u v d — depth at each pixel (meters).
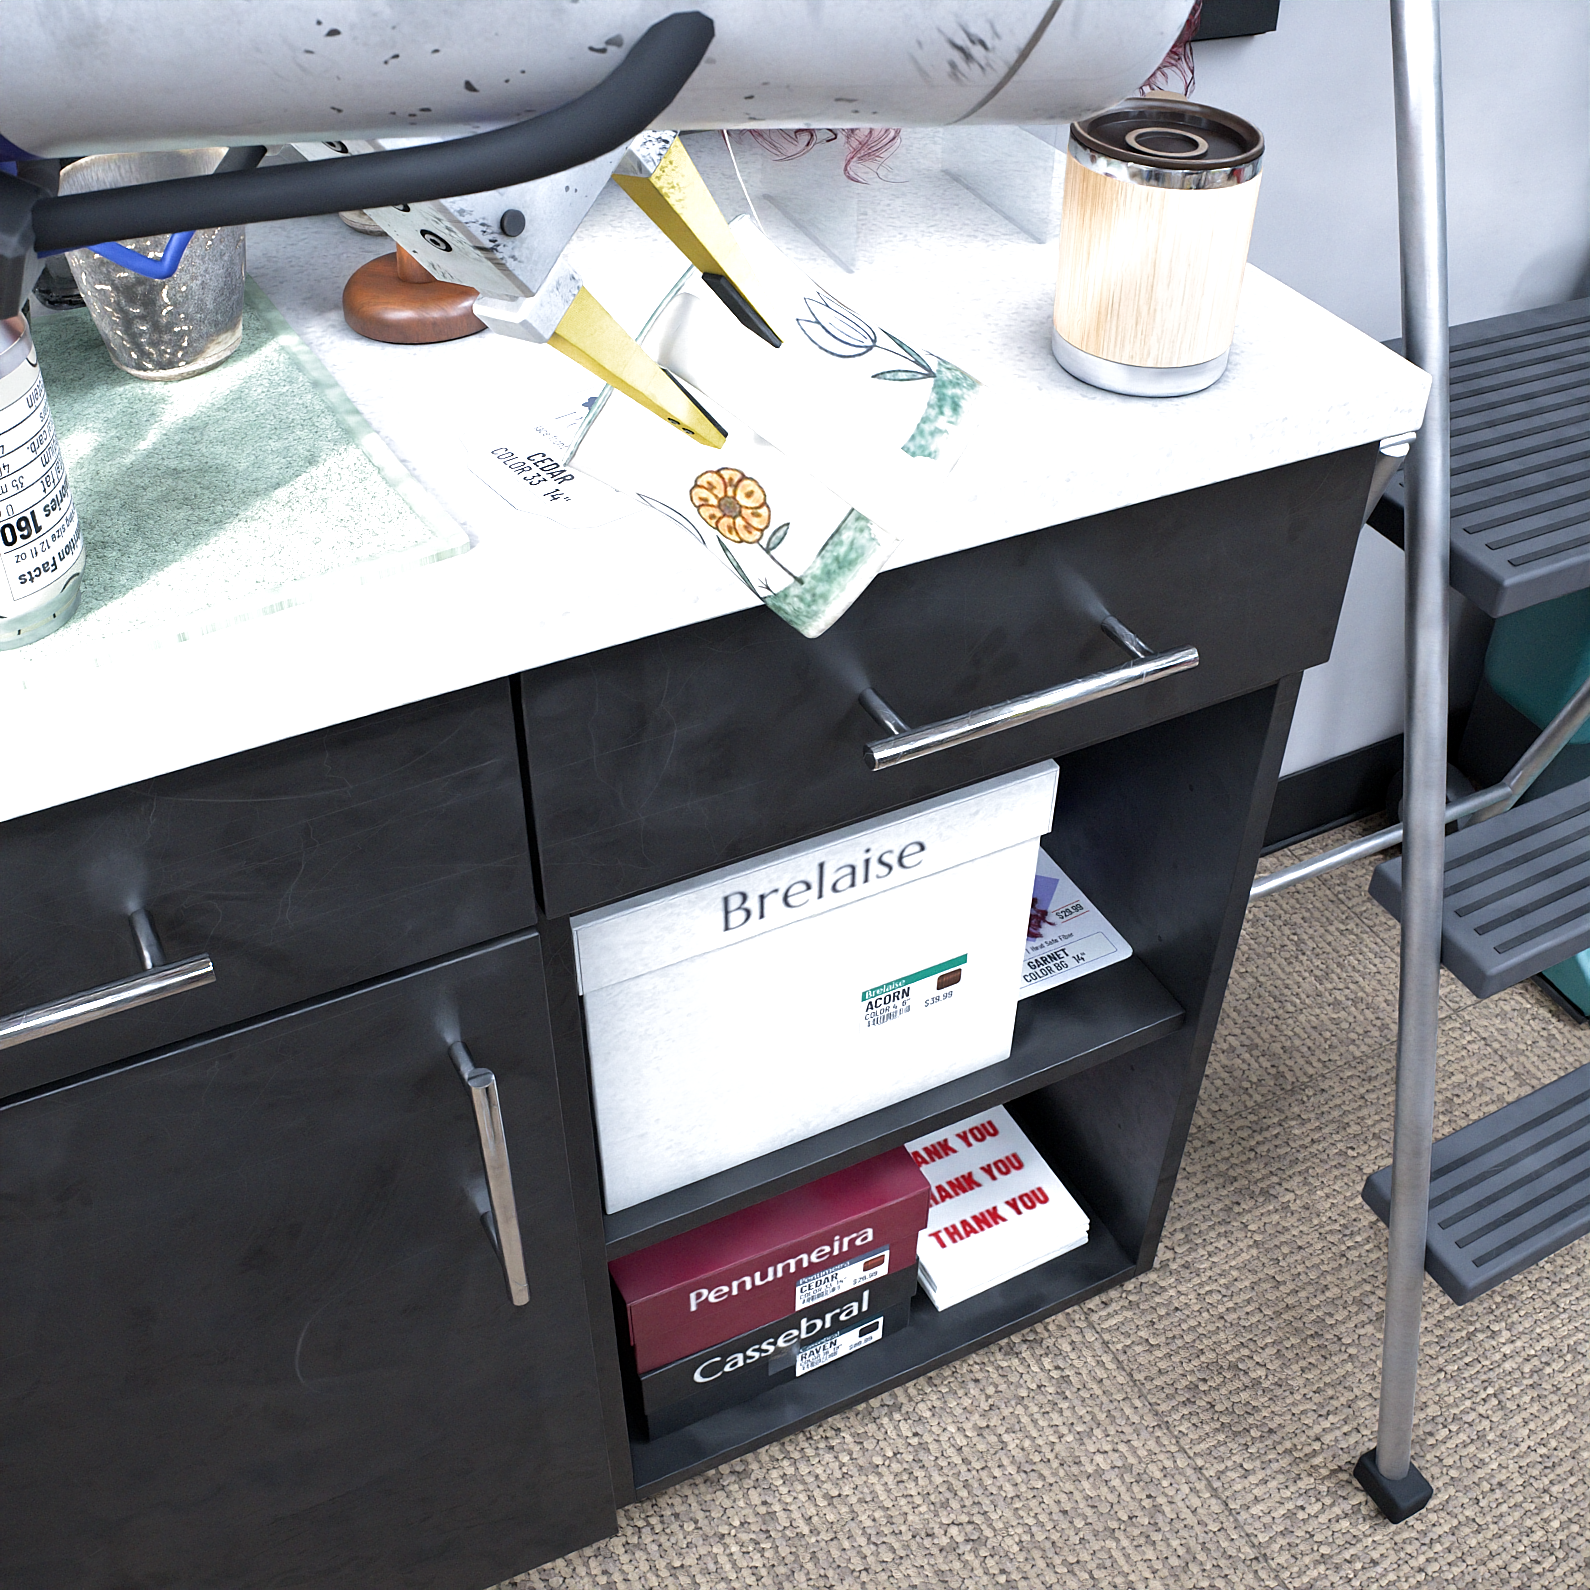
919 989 1.005
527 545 0.671
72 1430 0.821
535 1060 0.816
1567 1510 1.244
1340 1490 1.263
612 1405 1.069
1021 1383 1.336
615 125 0.178
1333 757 1.772
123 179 0.759
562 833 0.739
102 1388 0.812
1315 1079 1.575
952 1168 1.326
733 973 0.921
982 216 0.928
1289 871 1.482
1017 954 1.031
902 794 0.825
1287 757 1.733
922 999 1.013
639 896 0.859
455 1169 0.835
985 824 0.939
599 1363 1.032
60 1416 0.810
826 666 0.753
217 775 0.640
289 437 0.726
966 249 0.893
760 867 0.877
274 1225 0.799
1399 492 0.998
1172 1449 1.291
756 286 0.465
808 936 0.931
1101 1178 1.306
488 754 0.695
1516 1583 1.200
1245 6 1.147
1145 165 0.701
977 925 0.995
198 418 0.739
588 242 0.893
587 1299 0.986
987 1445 1.294
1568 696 1.581
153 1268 0.779
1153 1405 1.321
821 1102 1.028
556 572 0.657
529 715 0.693
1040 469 0.721
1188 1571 1.215
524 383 0.773
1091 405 0.765
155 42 0.170
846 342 0.502
